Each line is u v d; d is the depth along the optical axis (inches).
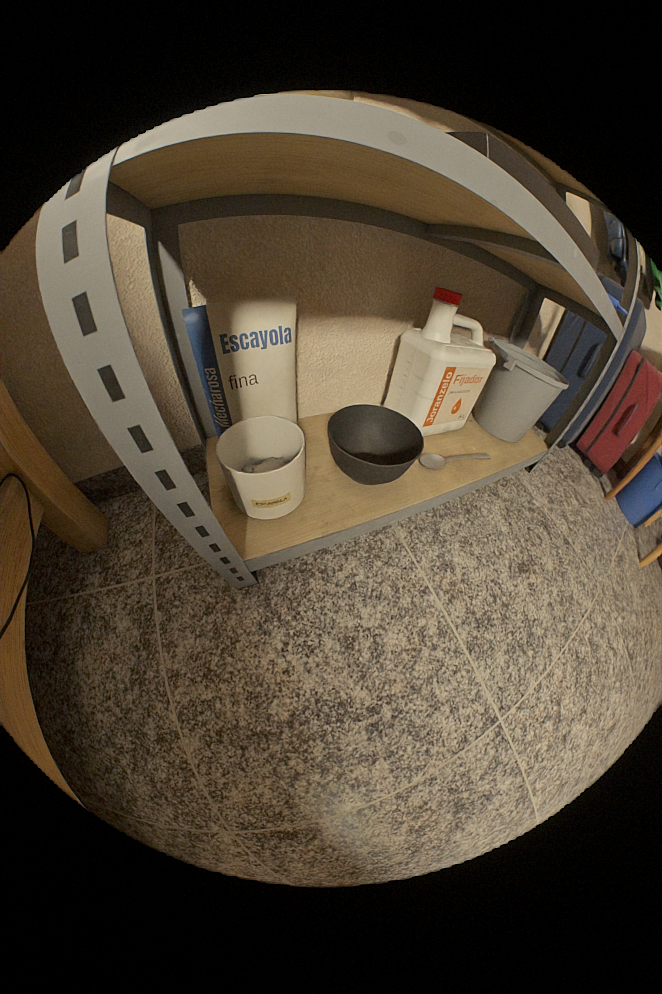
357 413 15.56
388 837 3.91
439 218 7.74
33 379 7.83
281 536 12.58
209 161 2.37
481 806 4.35
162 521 16.69
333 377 18.40
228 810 5.10
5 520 5.80
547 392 14.57
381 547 16.76
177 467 5.63
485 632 12.84
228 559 10.48
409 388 16.64
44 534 14.03
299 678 11.17
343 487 14.99
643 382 12.35
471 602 14.24
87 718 6.52
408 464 12.24
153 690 9.38
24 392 7.83
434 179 3.39
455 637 12.76
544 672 10.34
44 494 8.96
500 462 17.92
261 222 8.25
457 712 9.68
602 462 22.36
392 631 13.10
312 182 5.31
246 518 13.12
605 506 21.06
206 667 10.94
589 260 3.96
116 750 5.83
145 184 2.34
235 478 10.54
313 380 17.96
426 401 15.89
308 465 16.00
